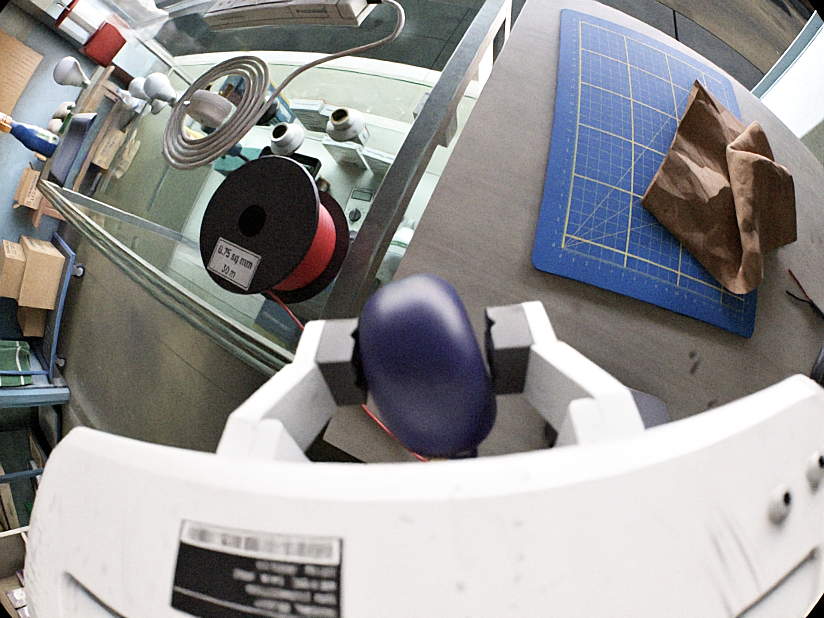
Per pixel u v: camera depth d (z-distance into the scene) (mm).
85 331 1473
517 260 236
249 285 202
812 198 178
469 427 75
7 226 1033
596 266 223
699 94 199
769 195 172
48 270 1247
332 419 247
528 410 225
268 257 201
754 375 190
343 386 86
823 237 172
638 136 224
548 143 239
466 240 243
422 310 77
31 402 1136
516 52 251
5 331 1182
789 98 295
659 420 183
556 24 247
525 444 223
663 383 209
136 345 1366
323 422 87
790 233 177
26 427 1384
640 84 226
